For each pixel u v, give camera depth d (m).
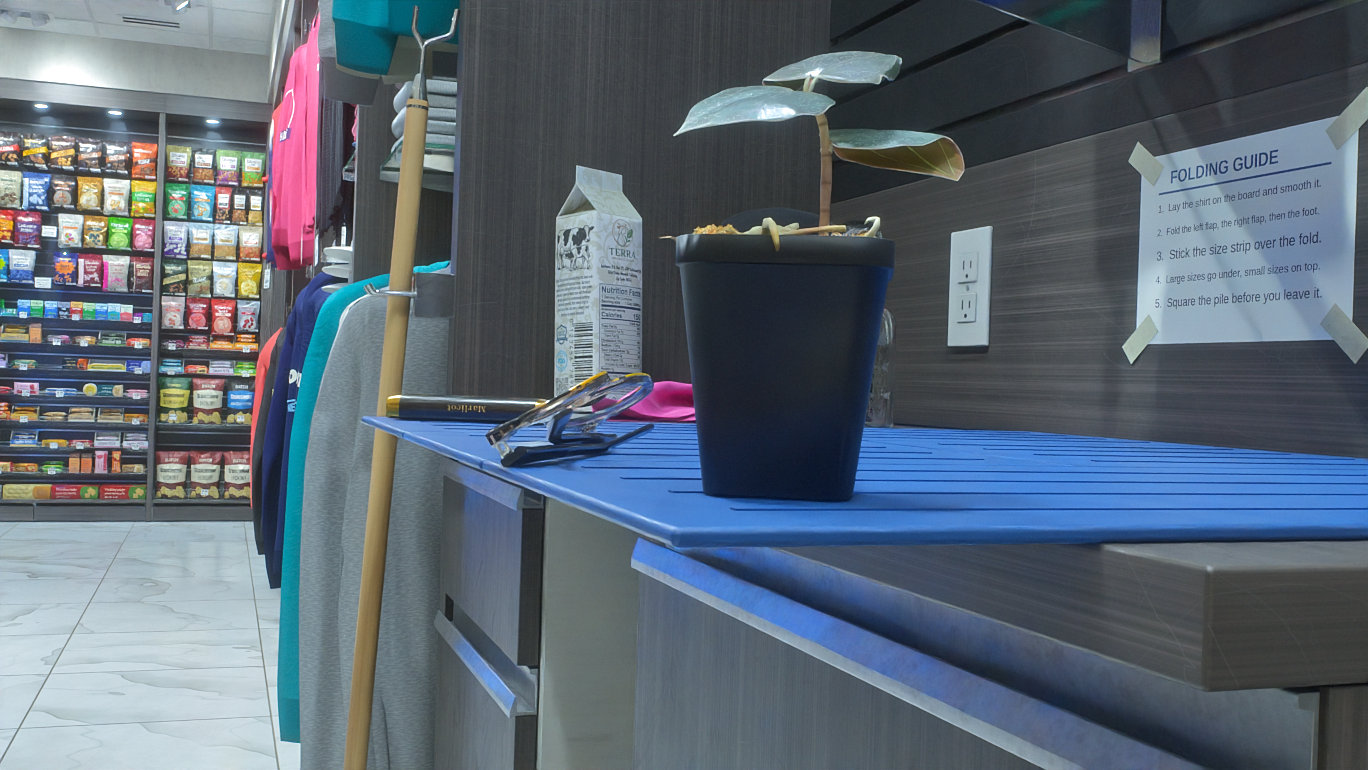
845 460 0.371
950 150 0.404
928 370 1.336
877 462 0.582
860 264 0.361
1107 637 0.329
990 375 1.228
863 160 0.408
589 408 1.354
